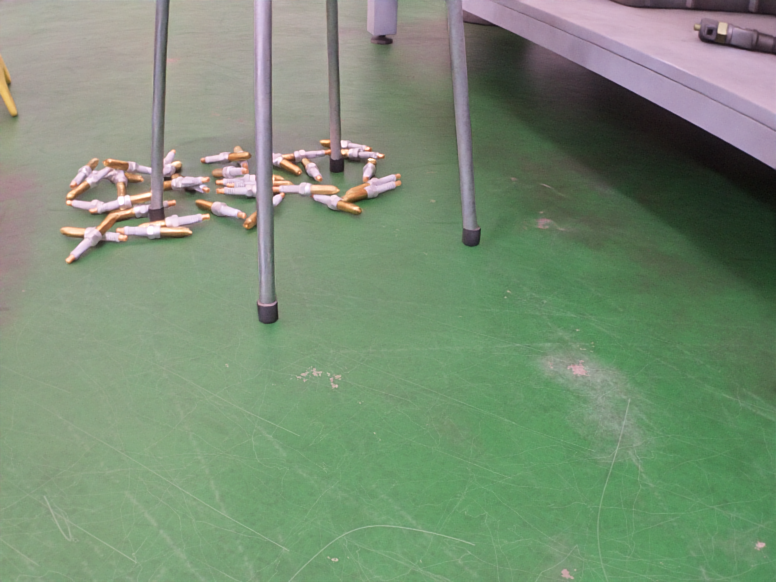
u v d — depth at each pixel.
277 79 1.281
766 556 0.427
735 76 0.664
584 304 0.676
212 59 1.405
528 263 0.739
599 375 0.586
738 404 0.556
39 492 0.460
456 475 0.491
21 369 0.570
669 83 0.693
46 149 0.989
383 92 1.222
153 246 0.750
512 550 0.437
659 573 0.420
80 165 0.937
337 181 0.899
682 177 0.952
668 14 0.936
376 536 0.445
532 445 0.517
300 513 0.459
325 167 0.936
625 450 0.513
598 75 1.378
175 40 1.555
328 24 0.807
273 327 0.633
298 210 0.828
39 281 0.687
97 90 1.233
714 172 0.974
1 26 1.791
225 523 0.449
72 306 0.651
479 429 0.530
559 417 0.543
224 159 0.920
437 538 0.445
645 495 0.475
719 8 1.000
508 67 1.393
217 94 1.203
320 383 0.570
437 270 0.722
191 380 0.568
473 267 0.729
